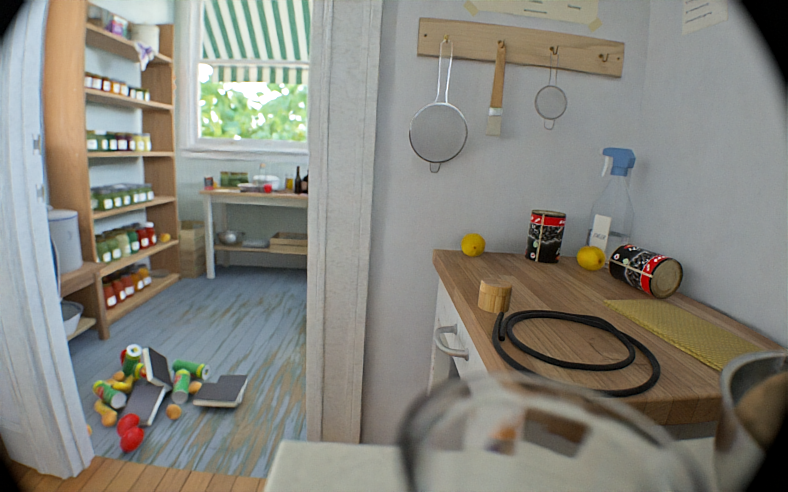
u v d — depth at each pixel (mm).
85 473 1132
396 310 961
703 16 623
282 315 2553
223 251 3500
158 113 2759
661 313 535
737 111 569
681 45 699
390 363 997
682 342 436
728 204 596
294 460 204
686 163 701
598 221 807
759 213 529
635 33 804
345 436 1023
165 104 2744
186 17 3066
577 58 805
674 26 714
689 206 692
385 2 790
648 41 806
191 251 3095
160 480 1167
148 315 2393
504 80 832
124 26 2271
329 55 795
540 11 794
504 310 525
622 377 369
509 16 798
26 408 1018
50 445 1045
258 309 2624
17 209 898
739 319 559
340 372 982
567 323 501
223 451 1336
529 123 854
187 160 3382
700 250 659
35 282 977
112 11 2290
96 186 2303
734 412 139
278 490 183
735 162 579
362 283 912
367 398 1022
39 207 979
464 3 789
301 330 2353
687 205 697
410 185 886
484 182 886
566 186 890
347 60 803
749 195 550
